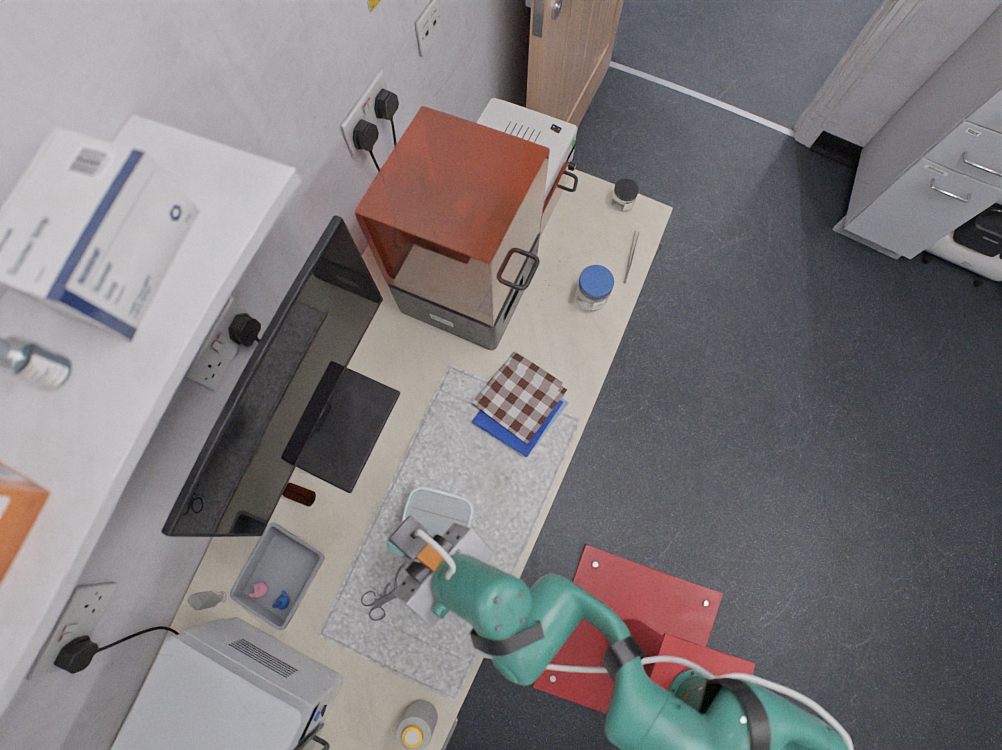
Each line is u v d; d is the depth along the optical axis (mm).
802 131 2096
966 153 1424
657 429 1857
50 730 765
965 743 1578
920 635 1663
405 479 1067
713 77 2243
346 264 829
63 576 397
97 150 392
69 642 718
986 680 1623
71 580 407
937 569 1716
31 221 377
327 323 853
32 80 415
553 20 1213
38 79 418
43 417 430
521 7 1420
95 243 375
